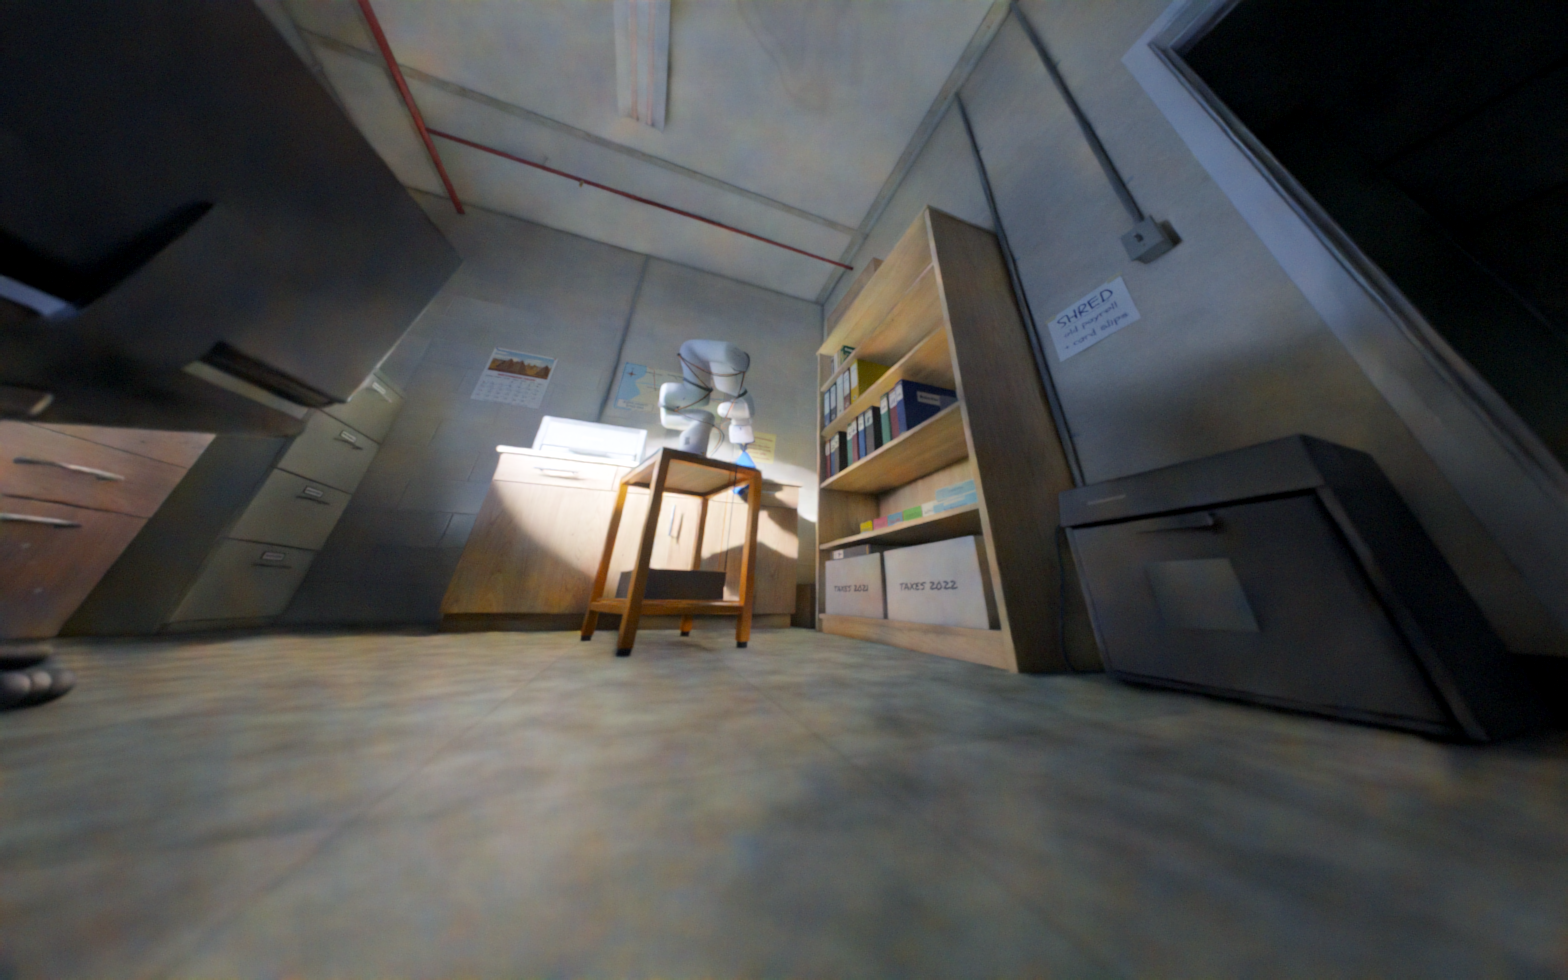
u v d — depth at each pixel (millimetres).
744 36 1709
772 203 2421
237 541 1216
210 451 1249
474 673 632
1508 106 1906
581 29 1695
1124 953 145
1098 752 340
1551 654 446
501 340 2183
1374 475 535
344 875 179
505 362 2138
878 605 1208
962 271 1233
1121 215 1016
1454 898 176
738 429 1698
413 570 1647
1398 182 2254
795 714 437
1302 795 269
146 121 333
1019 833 220
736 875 183
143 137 334
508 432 2000
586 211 2500
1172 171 921
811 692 540
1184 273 858
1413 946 150
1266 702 479
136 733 349
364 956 139
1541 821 241
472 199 2435
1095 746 354
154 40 329
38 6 280
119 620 1050
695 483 1353
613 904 165
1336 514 457
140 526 929
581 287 2508
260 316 431
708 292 2874
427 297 621
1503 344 1333
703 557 1602
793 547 1758
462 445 1902
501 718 407
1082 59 1230
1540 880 188
